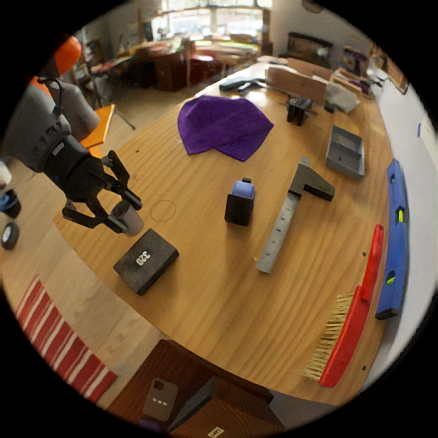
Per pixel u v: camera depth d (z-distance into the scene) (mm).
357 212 383
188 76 2430
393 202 369
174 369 437
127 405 343
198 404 231
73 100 513
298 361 234
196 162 468
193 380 419
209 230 369
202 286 312
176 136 531
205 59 2218
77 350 839
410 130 380
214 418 208
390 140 560
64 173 223
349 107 635
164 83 2524
